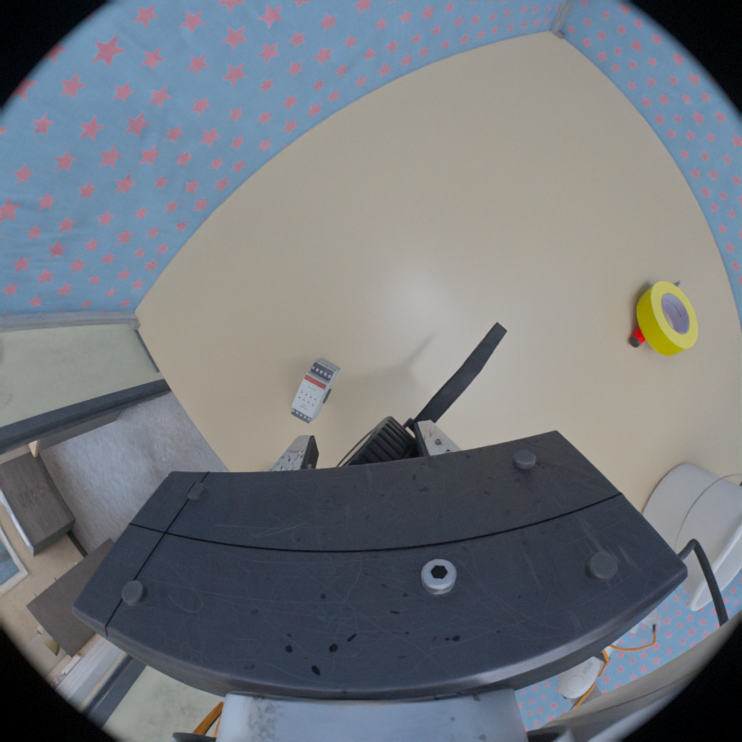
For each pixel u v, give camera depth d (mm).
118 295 391
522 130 344
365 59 274
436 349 422
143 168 235
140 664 353
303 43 201
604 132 314
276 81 245
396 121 367
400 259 407
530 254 383
